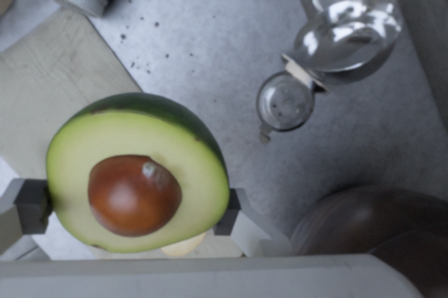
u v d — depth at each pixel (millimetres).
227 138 312
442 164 330
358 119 311
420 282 157
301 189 333
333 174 329
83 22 272
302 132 313
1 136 299
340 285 101
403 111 310
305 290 97
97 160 109
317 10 272
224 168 110
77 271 86
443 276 155
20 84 285
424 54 364
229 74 293
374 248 182
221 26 279
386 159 326
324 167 326
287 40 285
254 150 317
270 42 285
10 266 84
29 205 113
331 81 246
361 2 257
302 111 291
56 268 86
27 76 283
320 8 271
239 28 280
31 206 113
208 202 122
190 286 89
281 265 103
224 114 304
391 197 234
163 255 348
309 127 312
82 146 105
